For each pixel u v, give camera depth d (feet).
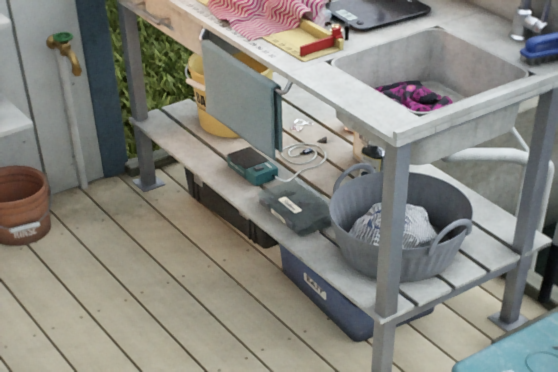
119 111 10.898
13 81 10.031
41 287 9.798
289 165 9.876
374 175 8.913
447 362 8.909
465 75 8.079
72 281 9.868
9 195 10.626
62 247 10.310
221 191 9.524
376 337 8.281
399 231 7.501
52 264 10.086
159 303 9.589
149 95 13.396
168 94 13.651
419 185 8.949
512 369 7.227
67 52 9.808
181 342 9.150
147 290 9.746
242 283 9.818
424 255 8.107
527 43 7.500
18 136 10.420
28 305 9.584
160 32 15.175
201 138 10.315
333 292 9.047
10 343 9.161
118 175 11.395
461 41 7.980
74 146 10.777
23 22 9.736
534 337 7.495
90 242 10.374
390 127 6.877
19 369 8.890
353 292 8.316
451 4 8.489
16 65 9.951
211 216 10.723
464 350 9.030
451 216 8.809
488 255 8.696
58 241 10.393
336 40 7.789
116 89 10.715
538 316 9.204
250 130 8.282
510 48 7.819
